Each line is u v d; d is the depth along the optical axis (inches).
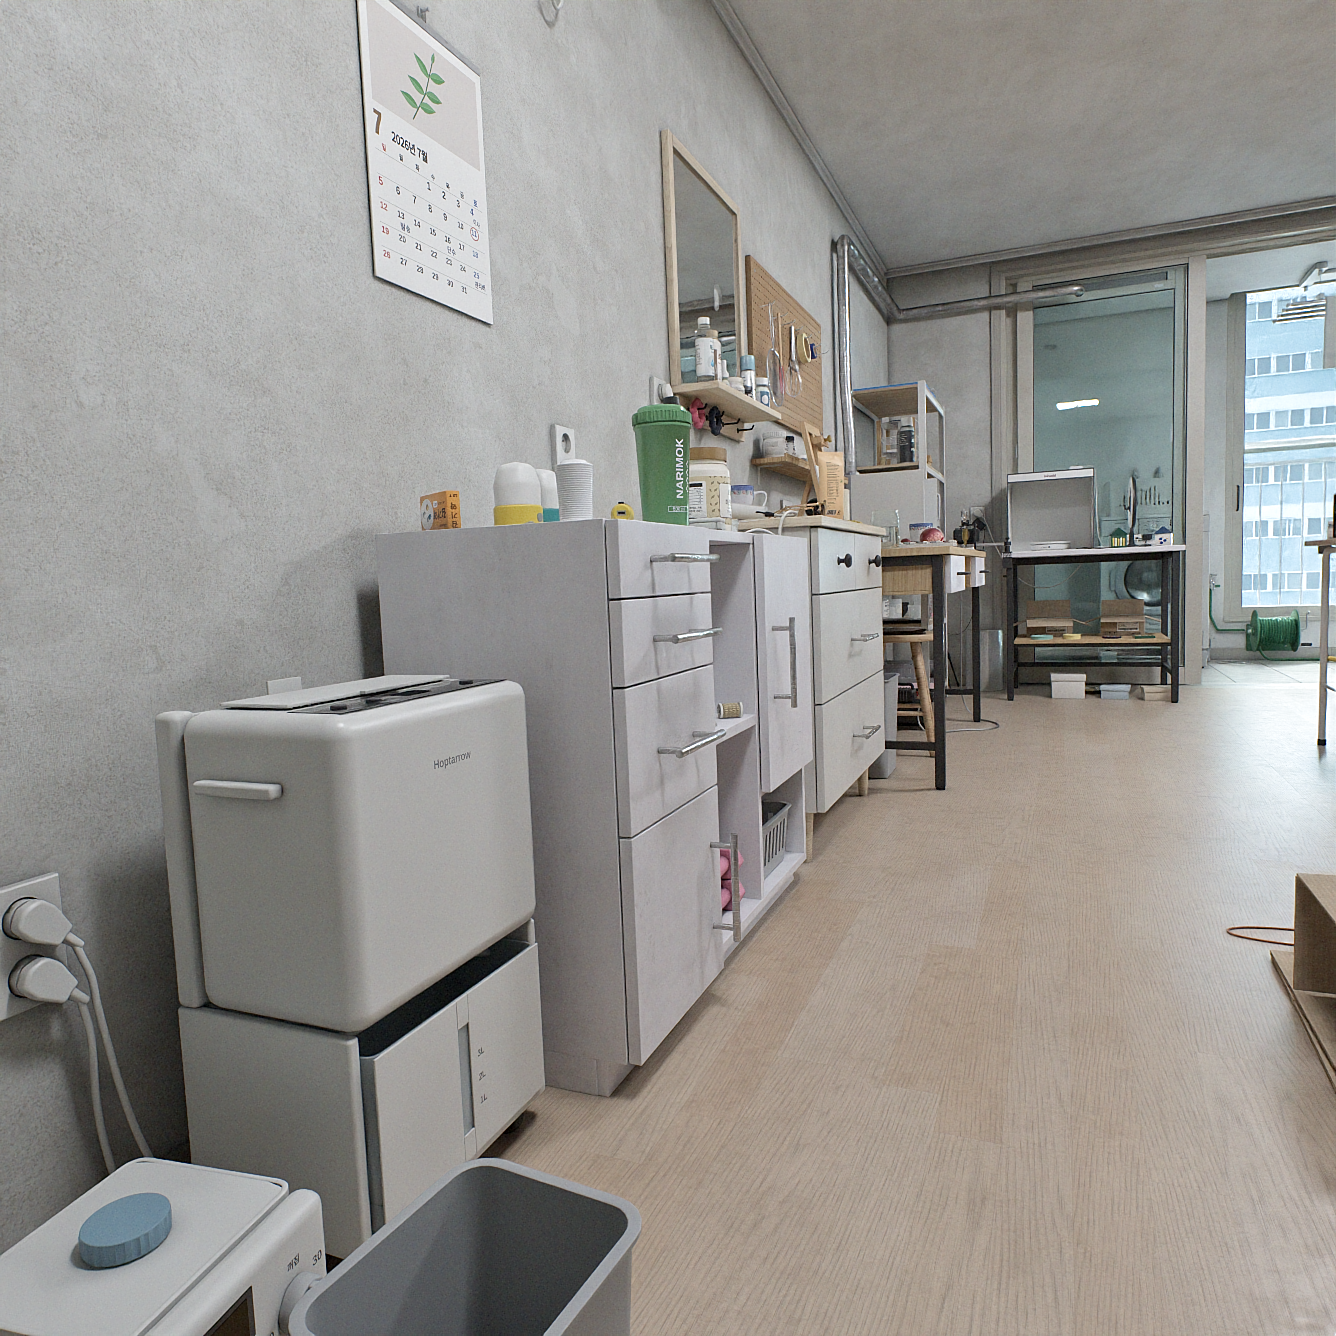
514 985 42.94
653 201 88.82
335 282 49.86
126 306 38.71
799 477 135.02
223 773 34.86
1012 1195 39.17
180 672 41.05
